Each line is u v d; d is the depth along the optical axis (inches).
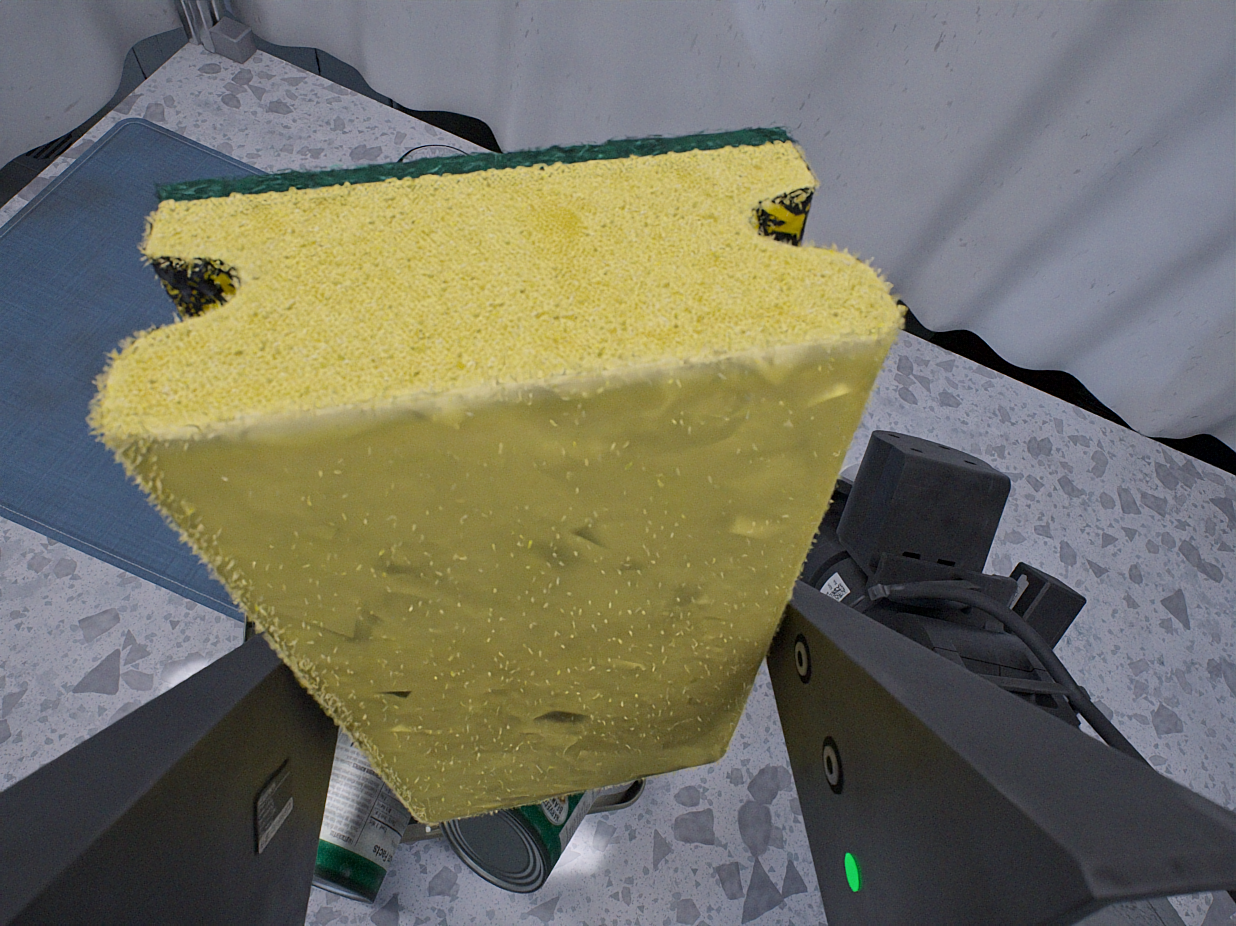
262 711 4.14
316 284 3.20
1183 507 29.45
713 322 3.10
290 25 30.44
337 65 37.05
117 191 26.54
